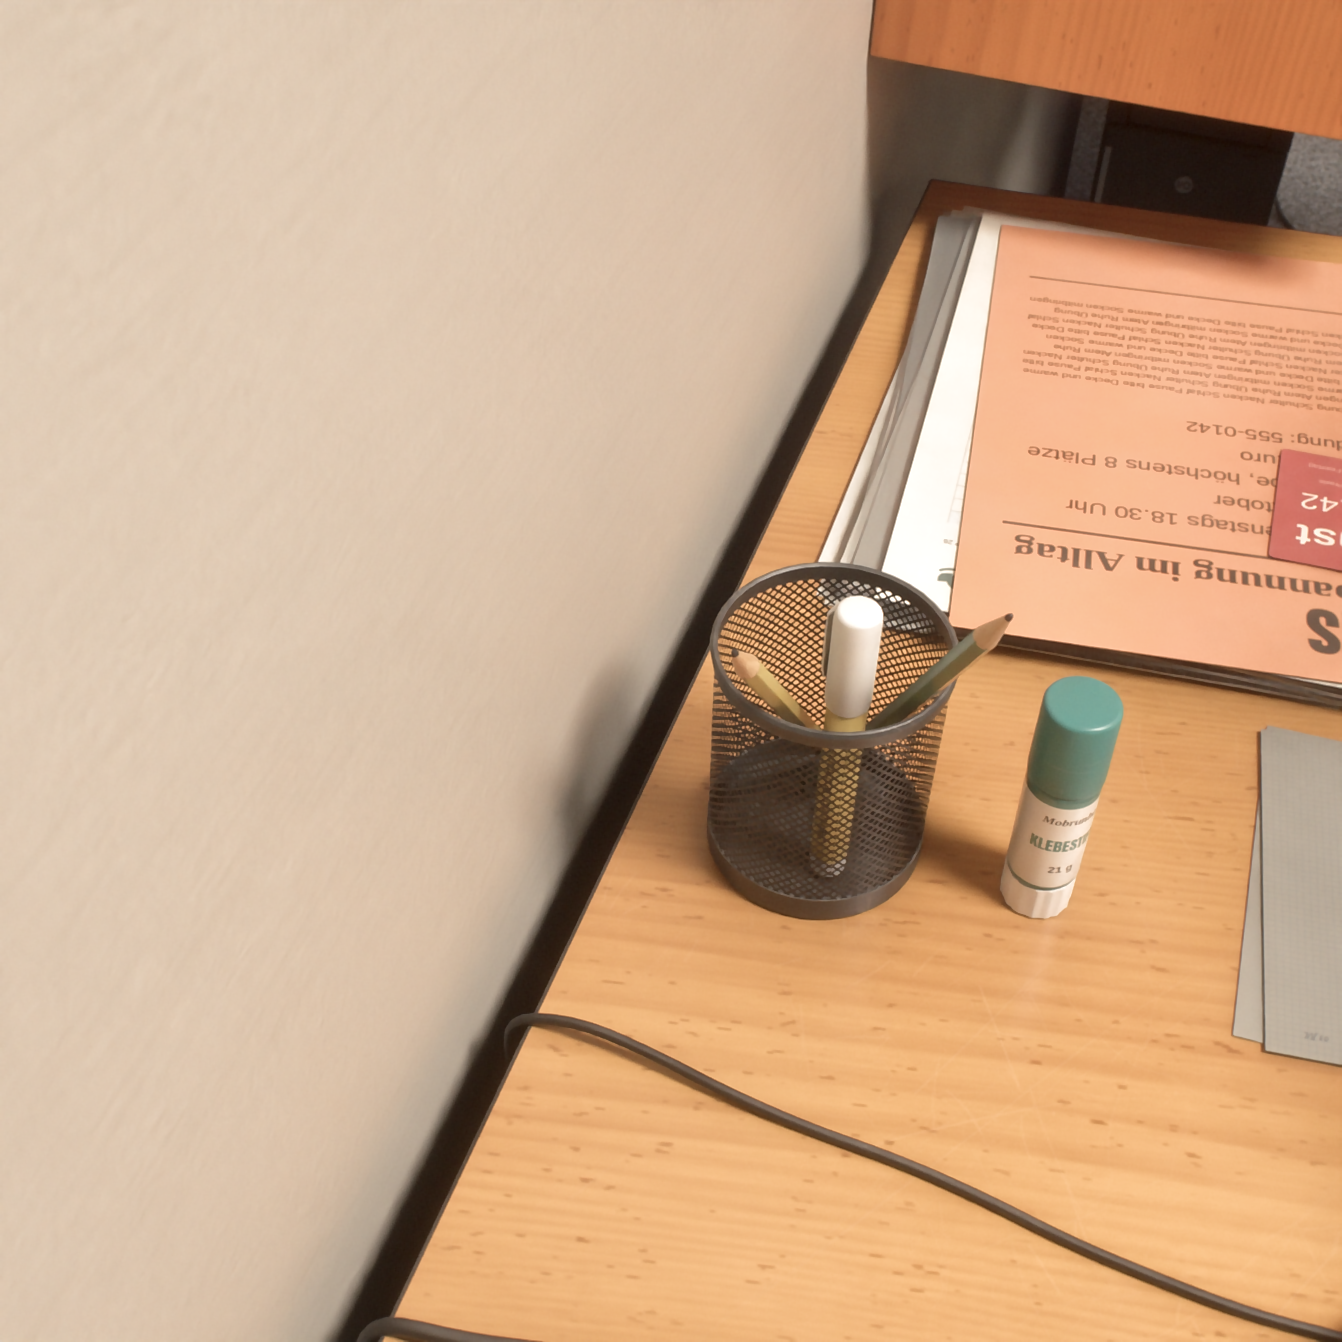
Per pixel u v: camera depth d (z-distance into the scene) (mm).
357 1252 579
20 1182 362
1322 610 737
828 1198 572
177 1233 441
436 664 513
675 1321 544
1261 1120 595
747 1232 564
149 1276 432
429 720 519
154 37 308
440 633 509
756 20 663
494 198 468
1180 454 805
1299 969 635
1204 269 907
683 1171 578
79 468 318
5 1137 352
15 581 309
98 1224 399
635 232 588
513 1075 601
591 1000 621
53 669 326
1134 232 962
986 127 1323
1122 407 828
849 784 619
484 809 589
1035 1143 587
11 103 277
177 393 343
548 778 651
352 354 411
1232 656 718
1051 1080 604
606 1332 541
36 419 303
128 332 322
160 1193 426
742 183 702
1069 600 739
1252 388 840
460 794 562
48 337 300
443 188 436
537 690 612
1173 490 788
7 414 295
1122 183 1891
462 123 437
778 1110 588
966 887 659
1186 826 681
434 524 484
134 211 315
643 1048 599
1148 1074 606
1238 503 783
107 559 334
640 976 629
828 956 636
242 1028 447
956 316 877
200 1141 440
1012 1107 596
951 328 870
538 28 468
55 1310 390
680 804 683
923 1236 564
